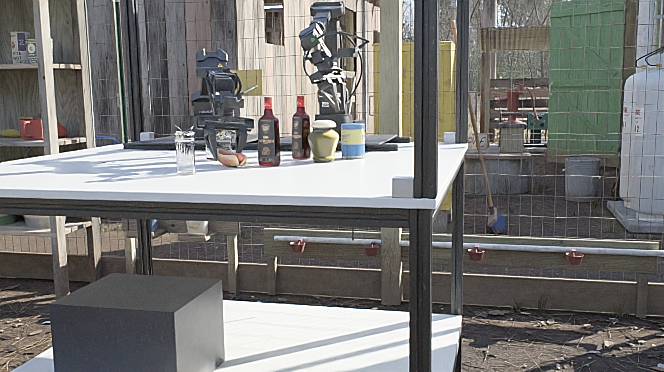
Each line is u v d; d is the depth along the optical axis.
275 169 1.702
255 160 1.919
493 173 6.493
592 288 3.121
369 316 2.443
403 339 2.217
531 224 5.126
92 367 1.818
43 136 3.261
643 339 2.806
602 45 8.076
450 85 4.507
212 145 1.784
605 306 3.119
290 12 7.158
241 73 3.403
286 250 3.427
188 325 1.816
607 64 8.037
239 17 5.761
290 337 2.251
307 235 3.388
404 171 1.622
